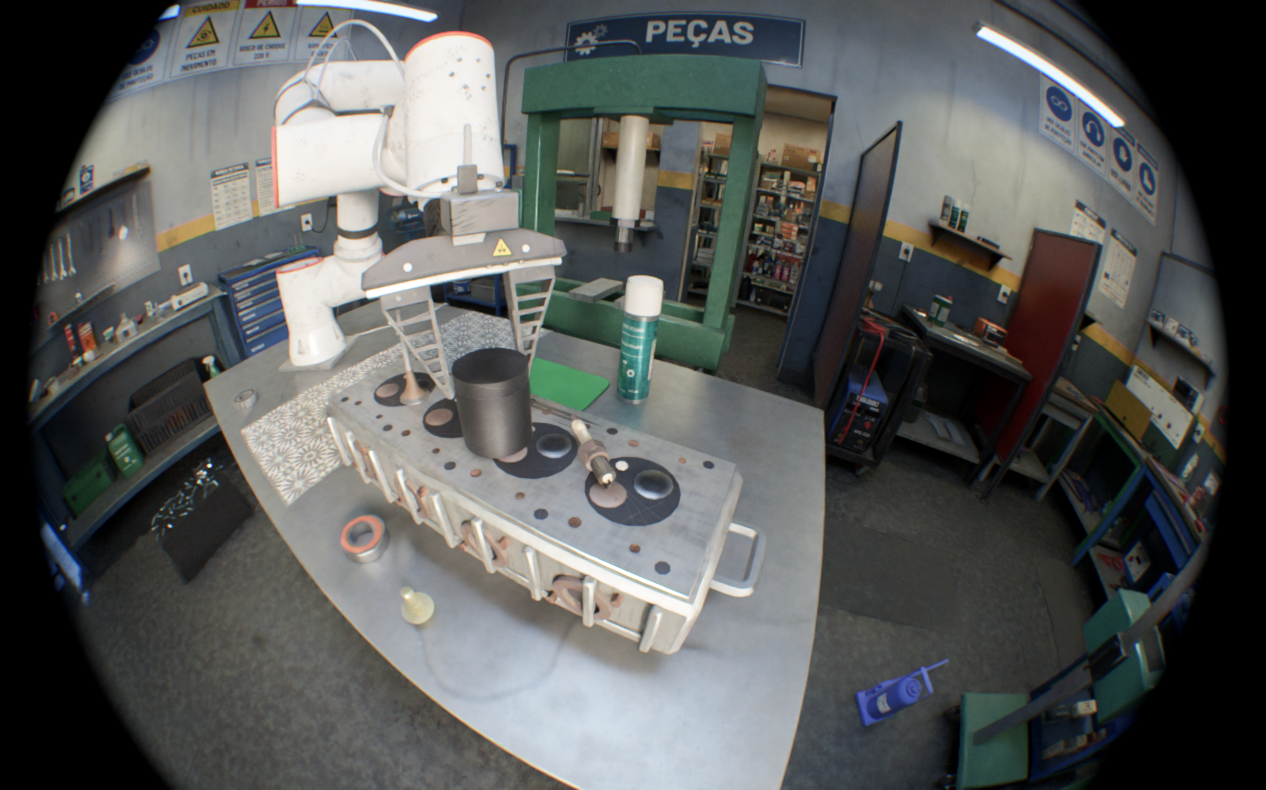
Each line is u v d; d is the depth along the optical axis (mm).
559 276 3109
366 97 386
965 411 2060
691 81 722
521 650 280
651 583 212
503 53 2230
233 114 980
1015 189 1283
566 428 334
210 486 924
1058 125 822
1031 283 1403
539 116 948
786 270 3737
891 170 1065
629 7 1740
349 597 281
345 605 272
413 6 1357
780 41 1548
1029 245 1387
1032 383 1352
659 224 2552
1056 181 1049
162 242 900
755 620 322
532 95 886
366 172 246
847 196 1917
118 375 773
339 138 206
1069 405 1284
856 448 1828
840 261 2117
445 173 211
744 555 393
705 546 238
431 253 236
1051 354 1188
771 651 292
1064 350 1066
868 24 1221
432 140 202
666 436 572
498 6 1975
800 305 2401
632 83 776
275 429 460
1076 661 400
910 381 1749
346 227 569
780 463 537
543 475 281
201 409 1235
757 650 294
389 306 231
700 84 718
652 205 5570
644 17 1755
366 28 1457
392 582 310
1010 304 1636
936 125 1391
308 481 391
